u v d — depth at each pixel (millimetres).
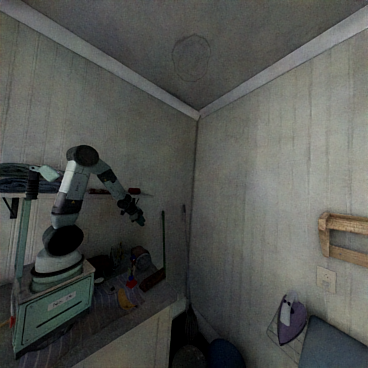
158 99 1315
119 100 1082
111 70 1035
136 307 635
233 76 1080
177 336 1189
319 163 762
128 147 1133
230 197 1209
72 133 894
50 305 441
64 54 864
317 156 771
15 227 740
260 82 1064
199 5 677
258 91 1084
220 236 1260
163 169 1362
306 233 781
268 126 1000
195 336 1249
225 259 1196
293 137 870
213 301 1261
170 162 1418
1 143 706
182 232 1538
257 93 1089
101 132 1003
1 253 710
